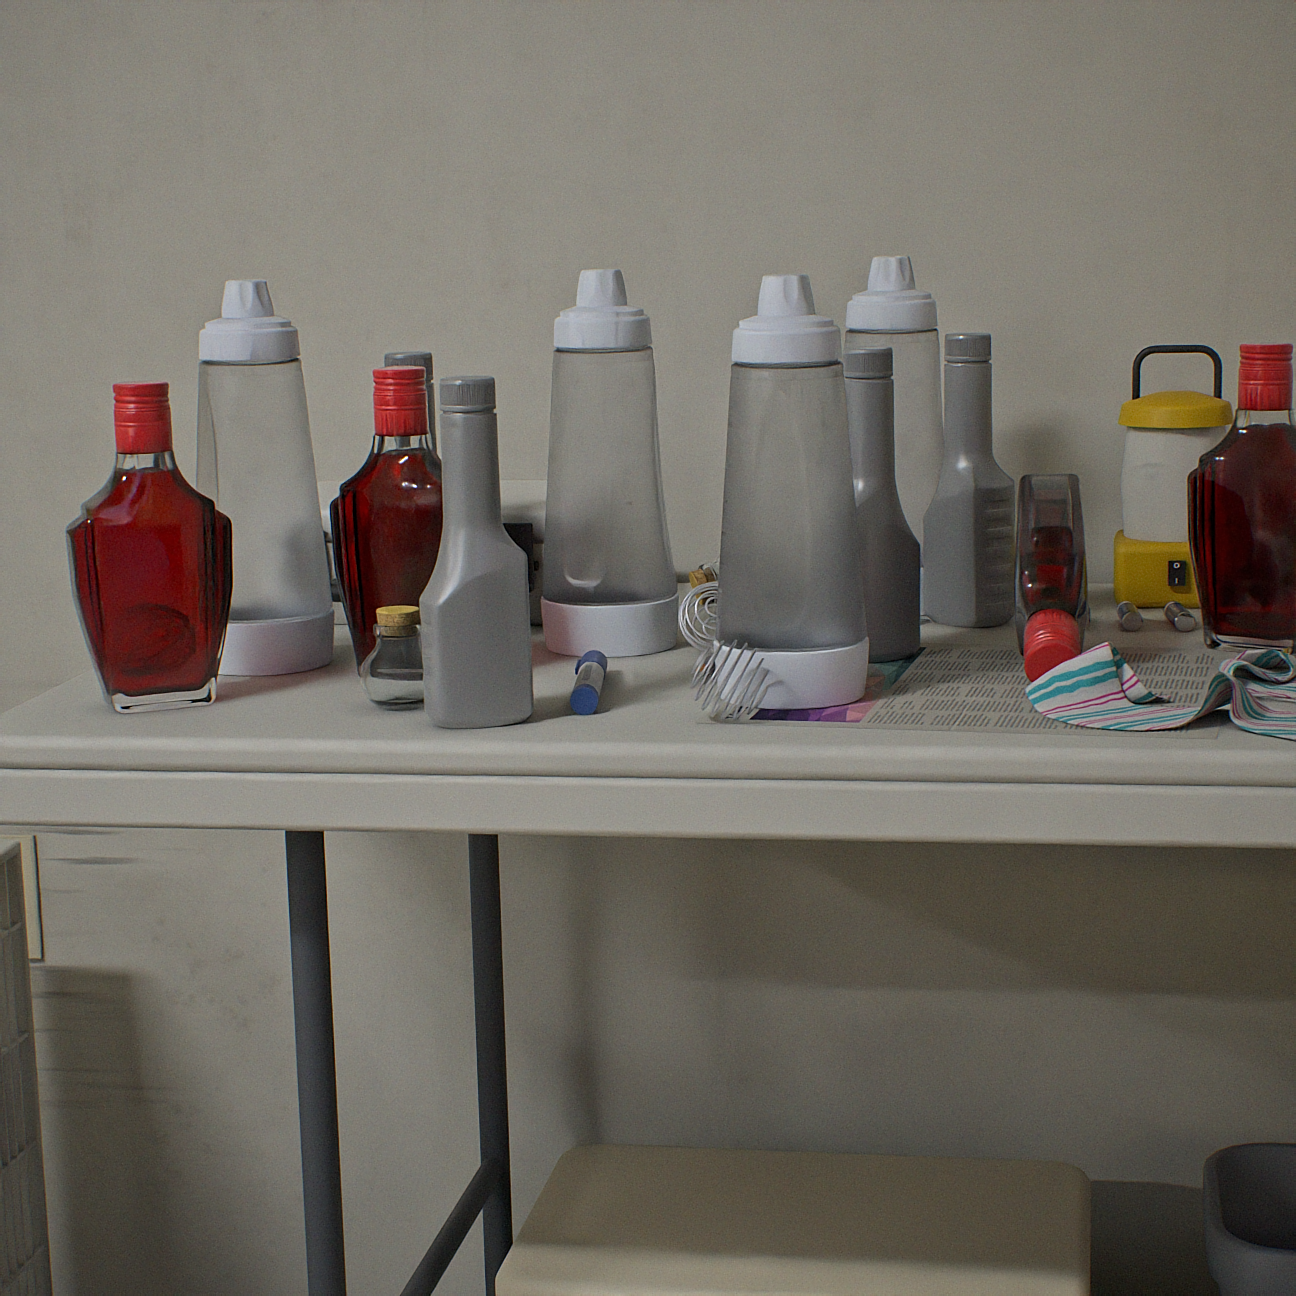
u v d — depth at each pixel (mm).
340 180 2139
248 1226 2327
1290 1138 2153
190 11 2134
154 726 1589
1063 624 1633
